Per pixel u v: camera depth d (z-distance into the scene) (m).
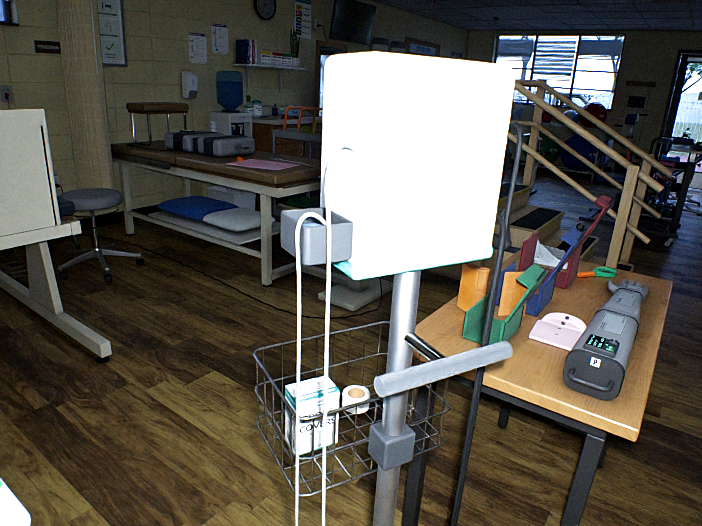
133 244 3.856
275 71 5.554
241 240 3.348
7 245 1.713
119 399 1.997
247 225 3.493
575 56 8.394
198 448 1.754
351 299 2.972
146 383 2.115
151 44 4.275
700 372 2.397
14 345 2.343
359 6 6.169
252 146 3.585
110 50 3.987
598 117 7.870
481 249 0.567
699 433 1.940
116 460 1.671
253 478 1.633
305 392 0.710
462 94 0.482
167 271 3.367
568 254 1.141
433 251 0.531
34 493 1.506
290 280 3.318
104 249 3.314
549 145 8.374
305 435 0.716
